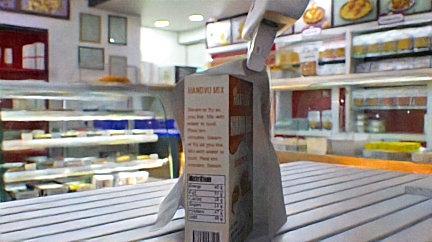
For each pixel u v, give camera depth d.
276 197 0.520
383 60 4.043
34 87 2.989
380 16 3.972
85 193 0.768
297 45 4.733
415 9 3.755
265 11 0.384
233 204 0.429
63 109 3.015
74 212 0.623
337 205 0.669
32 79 4.496
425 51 3.818
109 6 4.974
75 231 0.525
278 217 0.517
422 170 2.005
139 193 0.772
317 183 0.874
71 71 4.797
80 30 4.850
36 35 4.521
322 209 0.642
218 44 5.664
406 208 0.649
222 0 4.707
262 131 0.566
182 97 0.487
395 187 0.828
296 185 0.865
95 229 0.533
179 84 0.461
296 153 2.548
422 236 0.503
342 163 2.319
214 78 0.410
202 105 0.413
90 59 4.945
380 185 0.850
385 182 0.886
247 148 0.495
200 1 4.749
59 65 4.703
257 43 0.449
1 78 4.289
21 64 4.419
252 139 0.524
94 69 4.972
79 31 4.857
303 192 0.777
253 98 0.538
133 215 0.605
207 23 5.801
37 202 0.693
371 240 0.492
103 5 4.927
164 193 0.768
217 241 0.411
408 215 0.605
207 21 5.804
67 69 4.765
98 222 0.567
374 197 0.732
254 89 0.528
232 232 0.426
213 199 0.411
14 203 0.685
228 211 0.408
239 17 5.369
